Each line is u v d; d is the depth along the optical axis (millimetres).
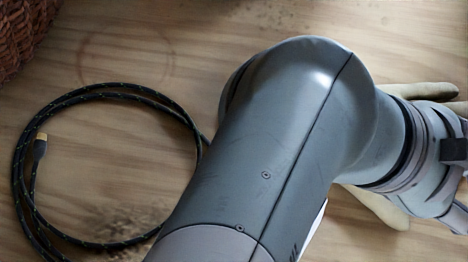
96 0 938
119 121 880
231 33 927
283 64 478
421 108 586
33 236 828
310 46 484
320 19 938
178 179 857
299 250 430
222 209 408
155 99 892
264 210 414
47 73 900
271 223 412
